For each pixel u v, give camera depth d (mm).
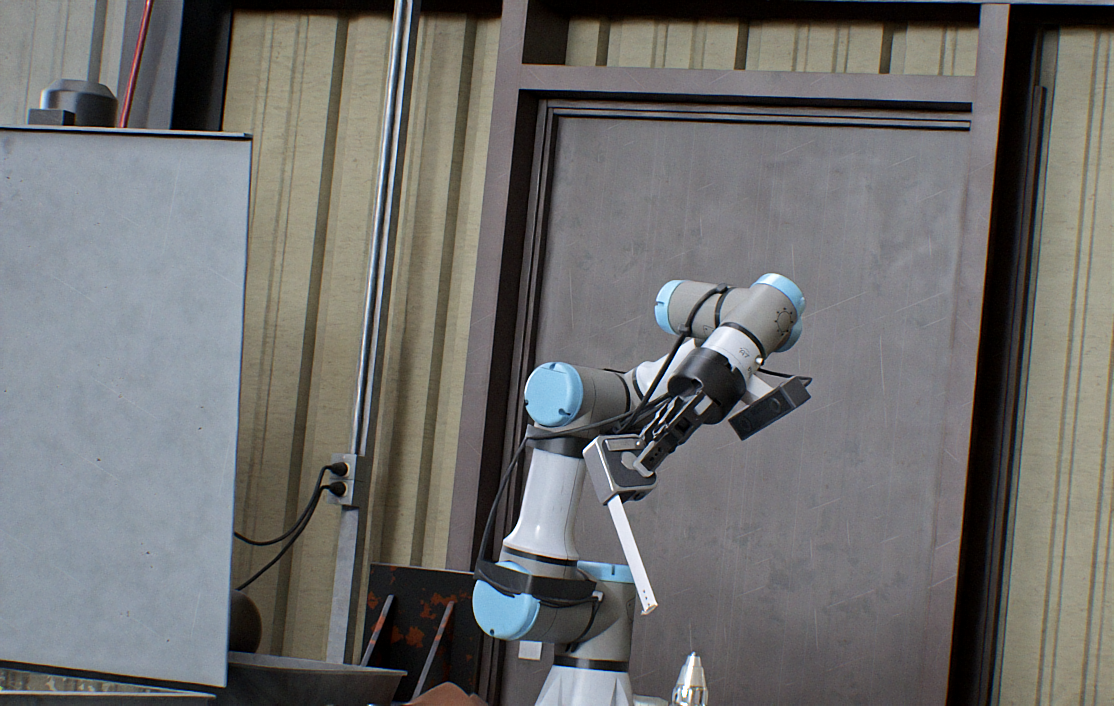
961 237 6092
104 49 7215
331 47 6938
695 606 6375
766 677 6298
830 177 6352
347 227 6875
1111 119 6202
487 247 6506
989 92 6100
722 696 6332
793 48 6492
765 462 6346
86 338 3441
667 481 6428
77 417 3446
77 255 3445
